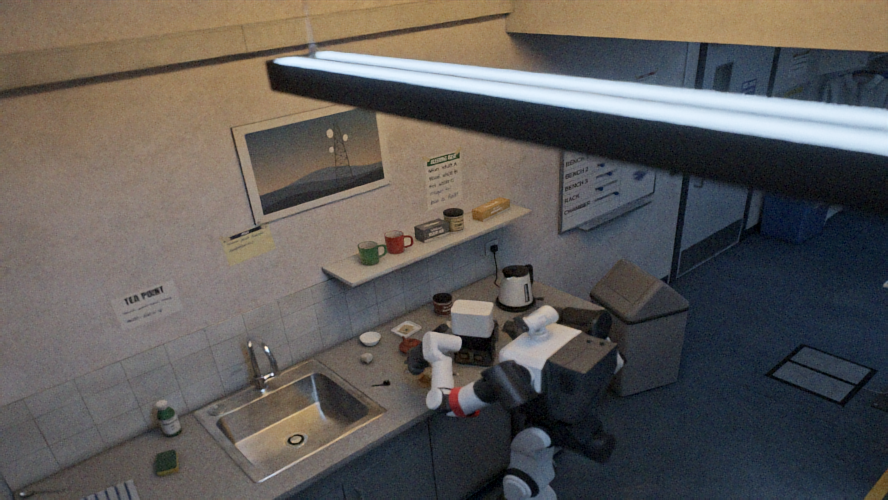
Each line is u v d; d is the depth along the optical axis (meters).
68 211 1.961
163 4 1.922
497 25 2.785
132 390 2.300
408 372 2.427
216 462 2.223
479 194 3.099
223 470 2.186
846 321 4.129
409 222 2.874
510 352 2.000
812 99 5.188
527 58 2.974
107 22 1.846
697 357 3.885
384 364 2.687
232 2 2.046
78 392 2.176
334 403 2.668
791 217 5.090
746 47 4.199
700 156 0.663
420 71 1.058
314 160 2.432
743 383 3.635
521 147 3.169
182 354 2.375
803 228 5.075
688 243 4.688
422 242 2.801
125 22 1.875
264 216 2.383
